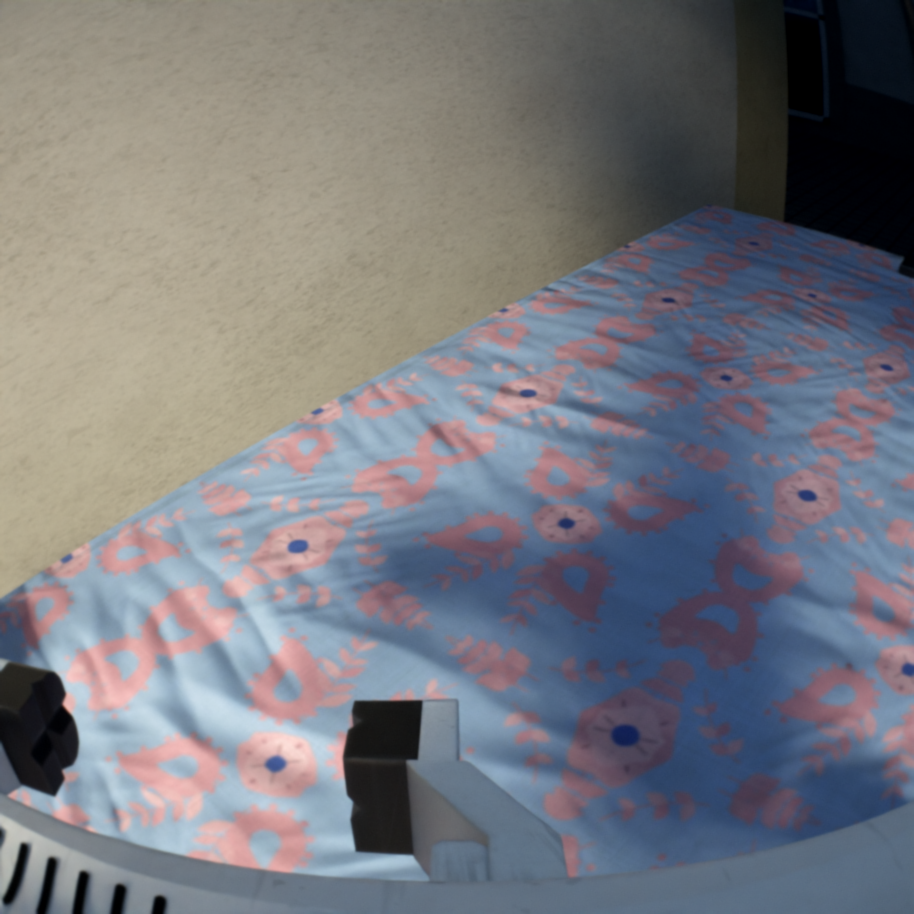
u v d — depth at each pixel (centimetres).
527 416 55.3
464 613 39.7
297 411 70.0
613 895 5.8
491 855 7.4
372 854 28.0
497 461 50.9
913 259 79.0
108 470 56.4
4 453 48.4
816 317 67.9
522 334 66.4
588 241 97.3
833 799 27.9
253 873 6.1
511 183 82.4
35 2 34.6
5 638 37.6
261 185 59.1
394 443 53.2
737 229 89.3
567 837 28.4
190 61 49.7
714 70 110.2
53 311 48.6
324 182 63.8
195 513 47.5
